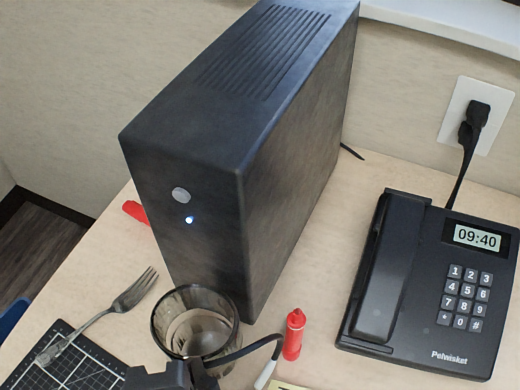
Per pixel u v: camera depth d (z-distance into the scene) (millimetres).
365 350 453
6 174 1437
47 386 436
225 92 331
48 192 1407
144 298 519
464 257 482
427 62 527
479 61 491
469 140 542
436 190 625
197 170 292
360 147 691
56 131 1062
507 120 534
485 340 438
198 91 332
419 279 478
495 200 610
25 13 758
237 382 451
